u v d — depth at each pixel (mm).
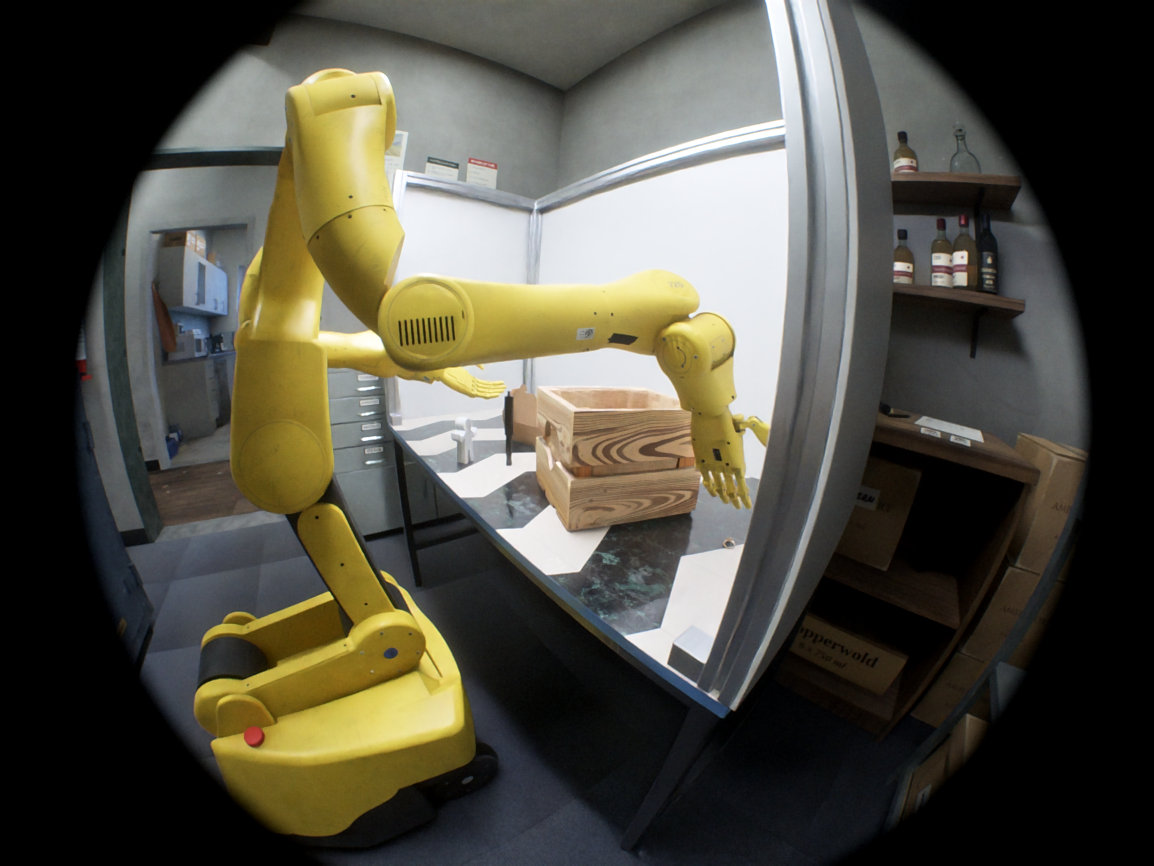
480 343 312
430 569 1461
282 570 1235
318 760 345
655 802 359
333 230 232
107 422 846
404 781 424
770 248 713
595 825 521
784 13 129
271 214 324
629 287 398
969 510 738
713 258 831
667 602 408
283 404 381
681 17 1193
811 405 194
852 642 781
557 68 1777
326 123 203
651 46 1425
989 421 728
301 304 396
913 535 834
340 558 499
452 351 296
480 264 1258
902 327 939
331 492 485
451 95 1604
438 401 1283
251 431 355
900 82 649
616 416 535
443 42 1403
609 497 568
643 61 1498
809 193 169
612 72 1690
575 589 430
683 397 442
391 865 350
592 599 412
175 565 1003
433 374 823
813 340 194
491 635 1134
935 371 868
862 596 929
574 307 357
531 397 938
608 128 1821
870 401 357
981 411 749
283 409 382
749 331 795
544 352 369
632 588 435
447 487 717
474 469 804
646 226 969
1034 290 535
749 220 736
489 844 452
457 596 1315
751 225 735
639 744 749
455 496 686
